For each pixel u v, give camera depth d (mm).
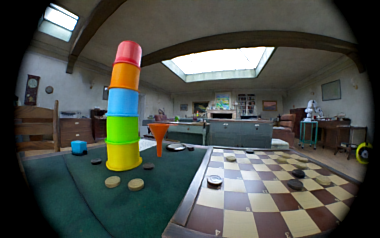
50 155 148
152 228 78
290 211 74
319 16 631
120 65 193
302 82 3027
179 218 85
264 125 1180
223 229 73
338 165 810
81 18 844
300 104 3308
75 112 1958
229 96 5513
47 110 293
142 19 1292
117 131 194
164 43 2027
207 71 4285
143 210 102
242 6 1023
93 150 271
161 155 317
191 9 1180
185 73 4540
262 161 240
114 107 192
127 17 1180
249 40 1525
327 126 1637
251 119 1503
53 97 1358
